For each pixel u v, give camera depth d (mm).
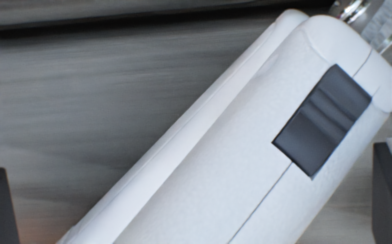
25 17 168
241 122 115
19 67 170
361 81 120
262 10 174
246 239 110
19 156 177
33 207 180
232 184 110
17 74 171
